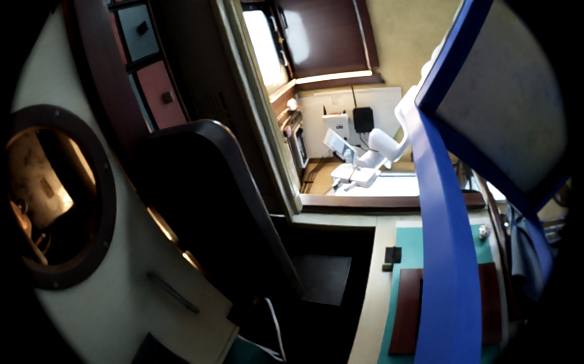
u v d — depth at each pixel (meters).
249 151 0.572
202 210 0.237
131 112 0.200
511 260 0.291
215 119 0.548
